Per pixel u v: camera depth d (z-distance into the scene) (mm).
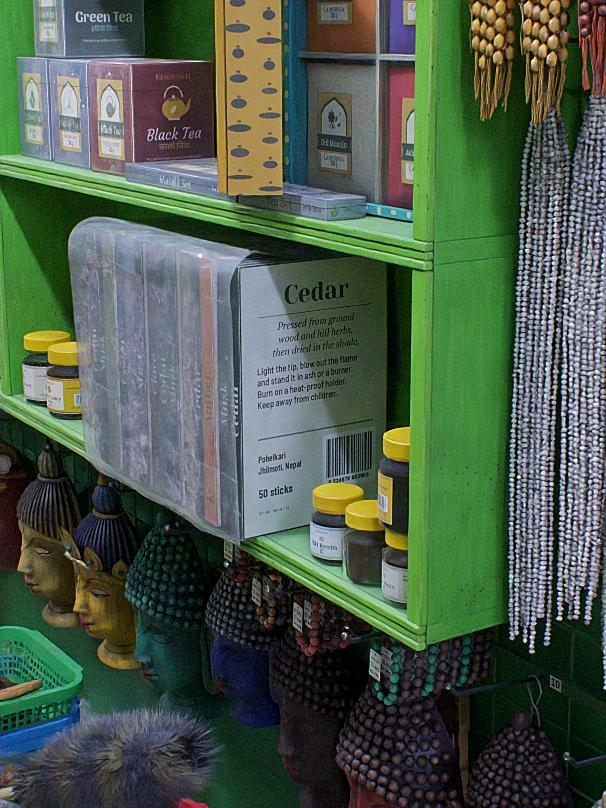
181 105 1590
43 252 1928
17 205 1894
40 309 1943
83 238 1955
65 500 2167
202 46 1714
